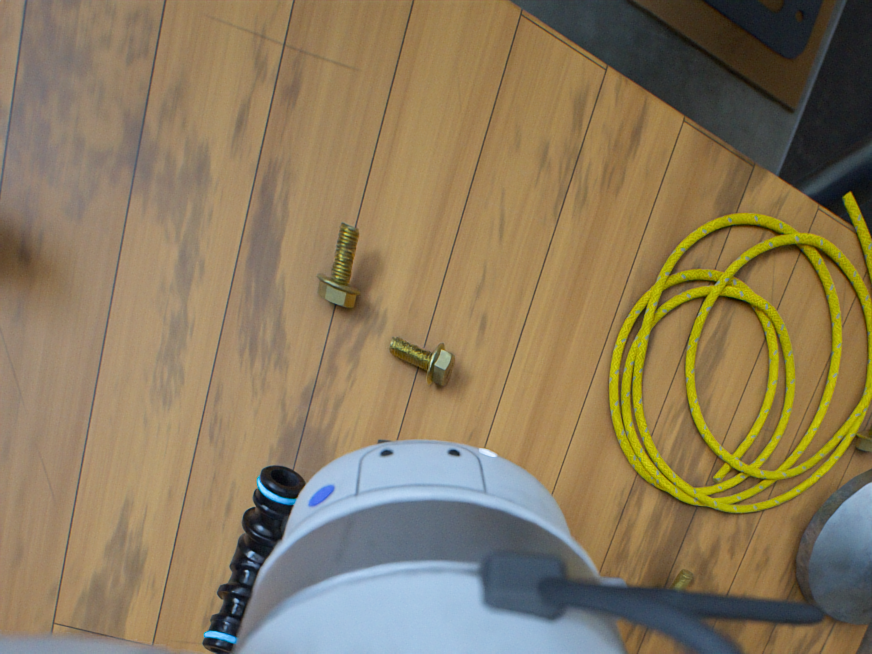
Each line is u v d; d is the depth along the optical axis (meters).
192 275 0.231
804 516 0.326
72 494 0.243
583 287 0.265
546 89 0.240
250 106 0.220
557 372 0.273
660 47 0.545
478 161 0.241
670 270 0.265
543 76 0.238
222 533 0.260
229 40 0.213
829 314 0.296
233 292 0.235
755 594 0.334
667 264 0.264
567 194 0.253
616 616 0.070
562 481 0.289
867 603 0.326
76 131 0.210
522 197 0.249
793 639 0.349
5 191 0.211
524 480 0.142
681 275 0.269
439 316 0.255
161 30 0.208
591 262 0.263
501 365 0.267
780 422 0.304
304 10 0.215
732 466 0.301
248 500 0.259
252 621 0.094
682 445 0.298
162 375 0.238
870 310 0.296
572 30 0.525
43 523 0.243
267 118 0.222
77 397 0.233
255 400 0.248
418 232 0.244
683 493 0.298
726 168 0.264
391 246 0.243
